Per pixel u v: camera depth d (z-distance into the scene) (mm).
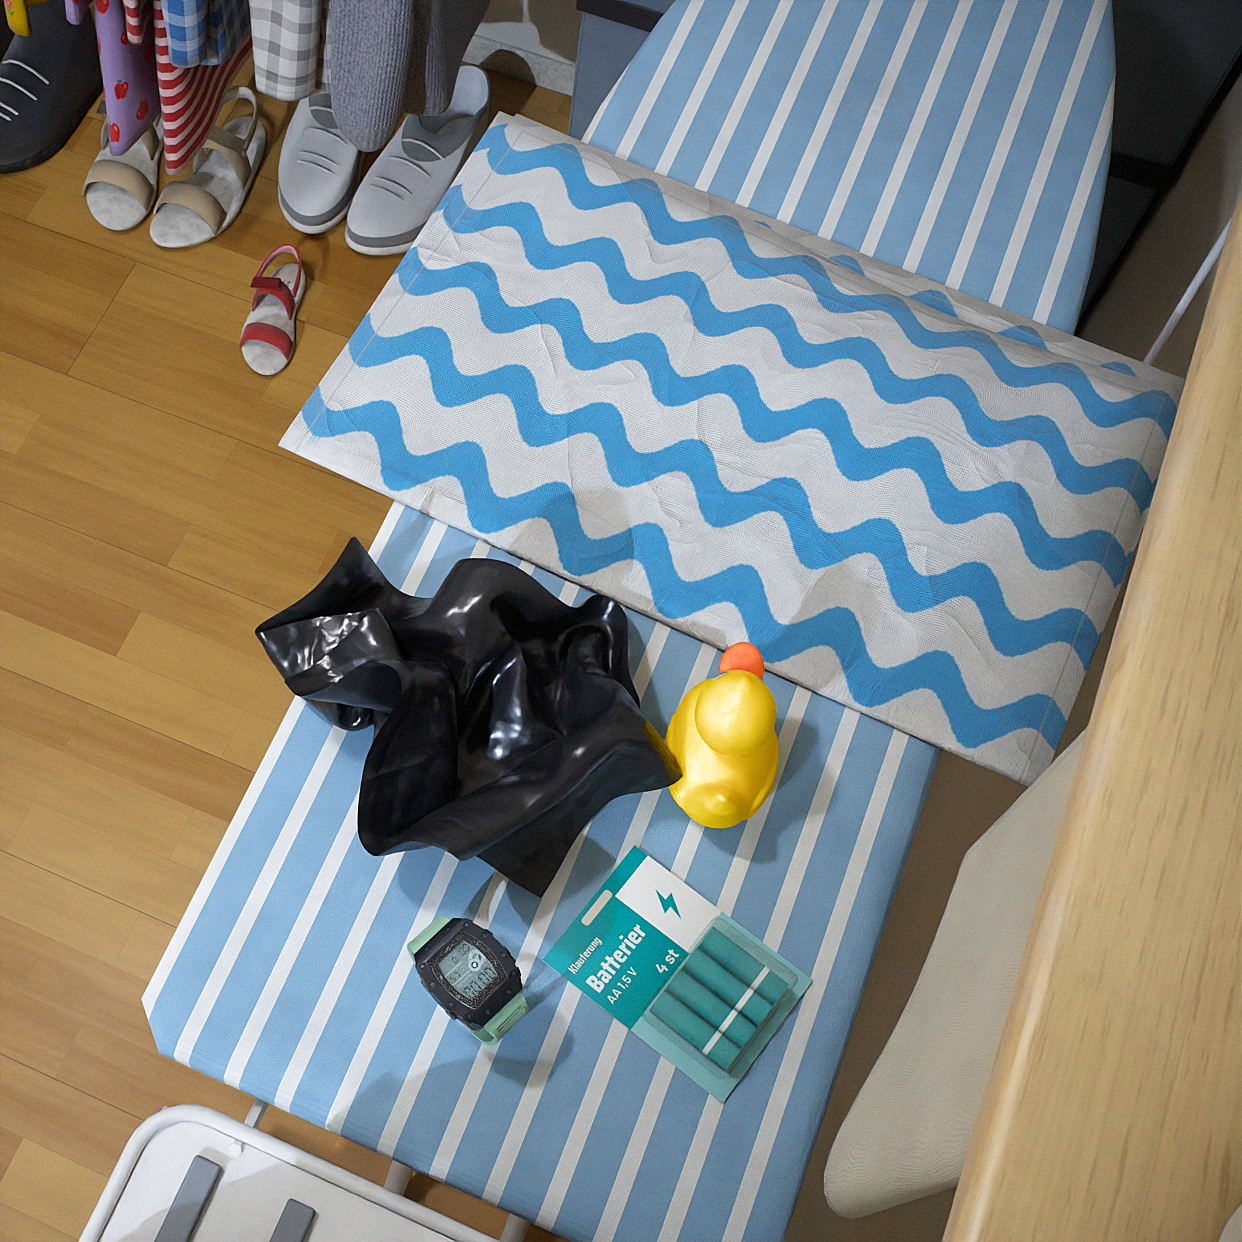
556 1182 848
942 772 1712
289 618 947
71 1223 1675
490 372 1056
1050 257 1098
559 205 1114
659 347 1055
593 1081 870
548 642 972
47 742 1901
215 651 1949
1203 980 365
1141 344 1541
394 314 1077
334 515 2026
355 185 2213
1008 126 1146
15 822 1860
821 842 925
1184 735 390
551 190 1120
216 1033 883
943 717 952
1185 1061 358
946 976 662
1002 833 677
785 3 1198
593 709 917
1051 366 1049
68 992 1776
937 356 1036
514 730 934
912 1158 577
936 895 1480
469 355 1062
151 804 1867
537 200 1116
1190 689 395
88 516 2029
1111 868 377
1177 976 366
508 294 1082
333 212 2178
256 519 2025
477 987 832
